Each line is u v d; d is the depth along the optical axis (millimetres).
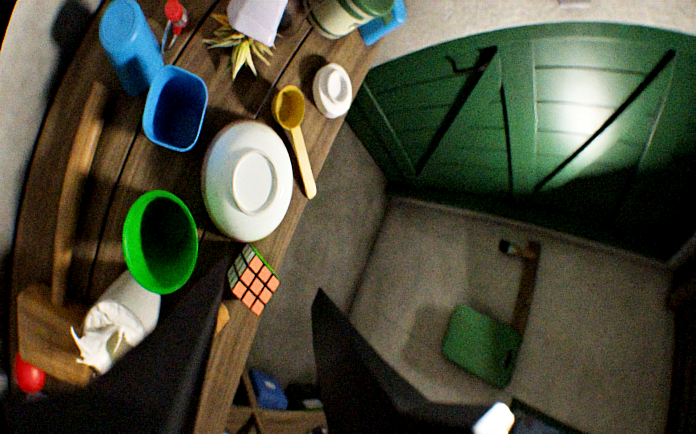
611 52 249
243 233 262
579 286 703
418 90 864
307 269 1357
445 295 1225
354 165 1508
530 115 583
